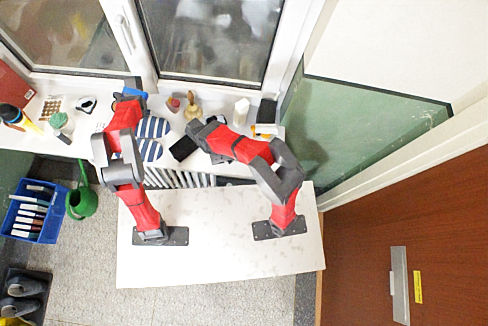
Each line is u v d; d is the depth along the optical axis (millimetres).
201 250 837
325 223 1843
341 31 580
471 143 687
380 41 591
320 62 691
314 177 1690
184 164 972
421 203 913
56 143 943
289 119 1012
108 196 1809
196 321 1590
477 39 536
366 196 1329
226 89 991
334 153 1285
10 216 1524
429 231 851
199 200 894
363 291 1209
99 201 1788
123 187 555
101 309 1544
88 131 973
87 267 1624
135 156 518
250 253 850
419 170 931
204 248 840
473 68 623
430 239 841
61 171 1828
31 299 1471
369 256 1213
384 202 1158
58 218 1657
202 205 889
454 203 760
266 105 954
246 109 949
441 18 503
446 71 650
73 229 1697
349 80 748
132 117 613
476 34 524
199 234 854
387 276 1046
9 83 874
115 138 527
